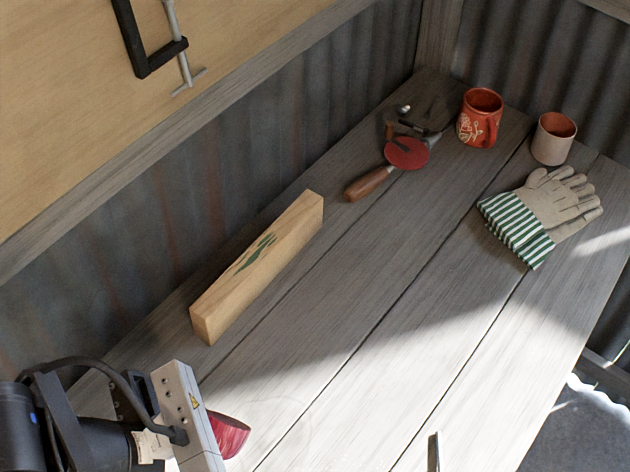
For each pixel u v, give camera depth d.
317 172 1.223
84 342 0.999
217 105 0.911
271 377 0.949
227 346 0.981
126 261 0.987
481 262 1.091
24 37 0.565
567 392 1.906
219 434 0.523
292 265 1.082
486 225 1.128
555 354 0.976
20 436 0.366
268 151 1.179
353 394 0.933
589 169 1.258
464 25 1.439
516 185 1.211
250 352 0.975
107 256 0.935
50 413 0.391
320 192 1.190
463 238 1.125
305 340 0.990
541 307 1.033
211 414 0.539
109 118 0.715
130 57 0.673
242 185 1.161
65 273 0.871
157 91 0.759
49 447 0.406
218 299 0.946
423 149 1.223
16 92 0.589
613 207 1.180
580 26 1.254
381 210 1.164
